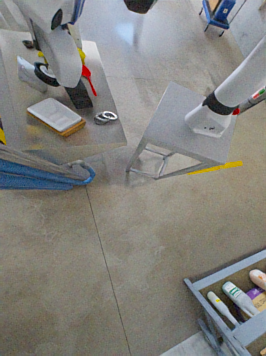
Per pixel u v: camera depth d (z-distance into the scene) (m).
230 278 1.170
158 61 1.717
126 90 1.495
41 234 1.017
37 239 1.004
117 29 1.652
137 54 1.650
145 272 1.149
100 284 1.046
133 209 1.236
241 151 1.760
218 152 0.510
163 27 1.881
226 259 1.372
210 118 0.423
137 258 1.156
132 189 1.273
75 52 0.208
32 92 0.334
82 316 0.976
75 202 1.123
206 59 1.978
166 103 0.495
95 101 0.373
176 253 1.252
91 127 0.354
